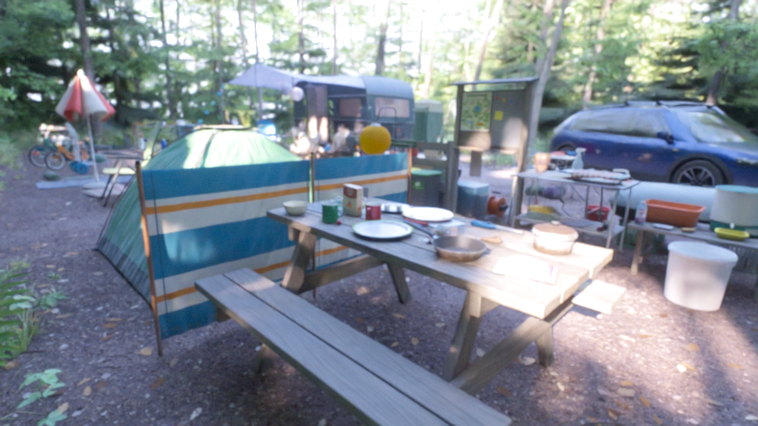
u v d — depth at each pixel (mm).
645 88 11028
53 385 1508
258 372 1900
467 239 1539
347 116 11401
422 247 1545
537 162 4077
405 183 3239
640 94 10939
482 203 5137
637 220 3246
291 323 1511
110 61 14199
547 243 1494
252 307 1629
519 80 4008
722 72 9344
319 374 1216
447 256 1397
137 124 13180
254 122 20087
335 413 1660
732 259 2570
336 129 11847
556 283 1231
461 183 5220
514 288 1186
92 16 13371
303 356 1305
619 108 7438
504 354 1450
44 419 1475
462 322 1297
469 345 1316
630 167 6974
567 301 1915
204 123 18718
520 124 4225
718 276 2598
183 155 3074
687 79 10197
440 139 14814
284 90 8865
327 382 1180
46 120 15746
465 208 5087
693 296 2679
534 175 3805
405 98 11818
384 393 1139
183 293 2084
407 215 1971
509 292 1158
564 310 1906
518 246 1587
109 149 12681
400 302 2679
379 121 11145
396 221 1832
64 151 8931
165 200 1925
